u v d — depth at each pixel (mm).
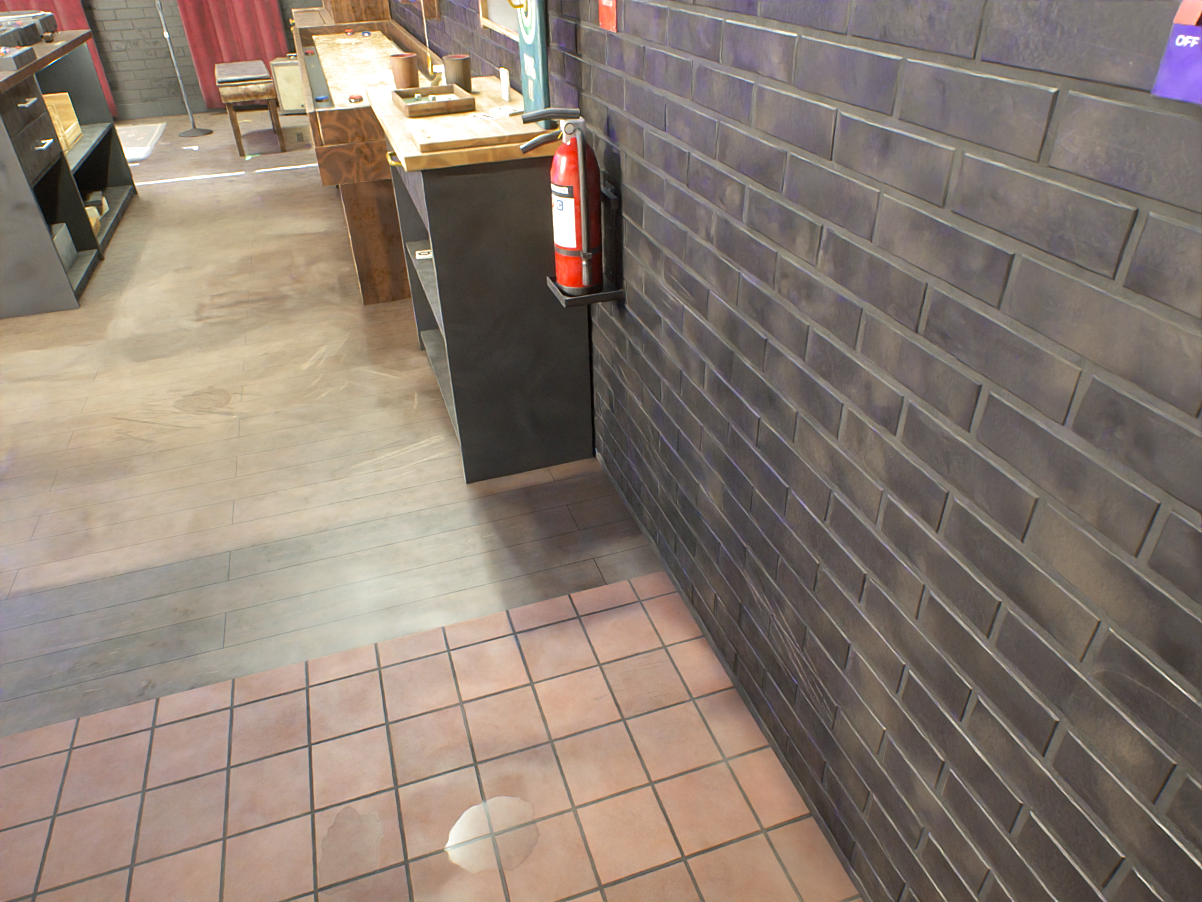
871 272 968
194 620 1898
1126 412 676
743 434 1406
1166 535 663
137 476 2405
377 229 3271
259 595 1963
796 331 1162
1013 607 854
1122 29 614
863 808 1256
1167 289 622
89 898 1361
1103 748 772
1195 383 615
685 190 1435
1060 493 761
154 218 4538
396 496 2283
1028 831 899
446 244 1938
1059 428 749
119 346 3159
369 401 2738
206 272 3805
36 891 1373
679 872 1367
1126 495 693
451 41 3350
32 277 3370
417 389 2798
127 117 6902
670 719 1626
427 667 1758
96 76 4587
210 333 3234
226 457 2476
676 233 1506
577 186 1722
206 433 2597
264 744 1606
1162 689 696
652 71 1464
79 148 4183
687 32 1302
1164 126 599
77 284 3562
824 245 1052
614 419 2149
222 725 1647
